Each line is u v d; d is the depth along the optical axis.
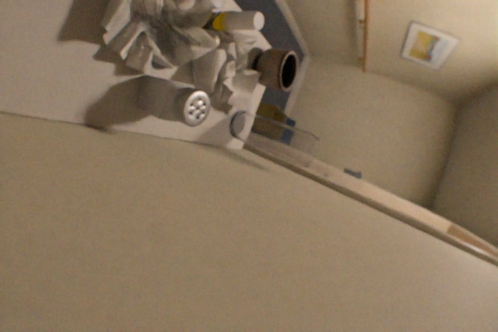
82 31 0.136
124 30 0.172
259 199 0.190
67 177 0.085
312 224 0.173
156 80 0.203
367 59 2.005
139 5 0.158
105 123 0.202
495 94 0.897
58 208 0.062
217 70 0.277
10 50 0.082
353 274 0.104
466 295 0.088
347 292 0.085
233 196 0.172
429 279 0.114
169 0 0.162
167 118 0.208
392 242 0.192
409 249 0.183
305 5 1.562
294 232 0.143
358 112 2.328
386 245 0.176
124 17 0.155
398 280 0.106
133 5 0.153
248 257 0.094
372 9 1.197
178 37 0.213
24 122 0.109
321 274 0.097
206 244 0.092
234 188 0.194
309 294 0.078
